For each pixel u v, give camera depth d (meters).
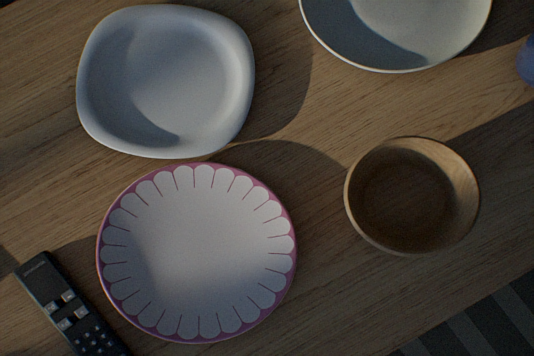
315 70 0.859
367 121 0.846
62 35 0.869
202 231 0.815
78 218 0.826
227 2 0.876
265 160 0.838
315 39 0.866
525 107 0.848
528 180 0.831
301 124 0.846
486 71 0.857
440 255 0.815
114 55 0.855
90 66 0.843
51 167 0.837
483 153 0.838
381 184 0.822
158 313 0.789
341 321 0.802
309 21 0.848
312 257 0.816
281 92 0.854
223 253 0.810
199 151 0.820
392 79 0.856
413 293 0.807
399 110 0.848
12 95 0.854
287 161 0.837
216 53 0.855
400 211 0.816
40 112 0.850
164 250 0.810
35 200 0.830
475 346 1.215
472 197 0.768
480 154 0.838
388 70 0.832
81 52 0.864
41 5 0.876
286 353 0.796
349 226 0.822
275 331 0.800
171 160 0.838
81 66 0.841
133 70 0.852
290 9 0.874
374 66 0.841
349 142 0.841
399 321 0.802
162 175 0.815
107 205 0.829
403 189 0.821
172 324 0.785
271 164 0.837
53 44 0.867
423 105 0.849
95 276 0.813
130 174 0.835
